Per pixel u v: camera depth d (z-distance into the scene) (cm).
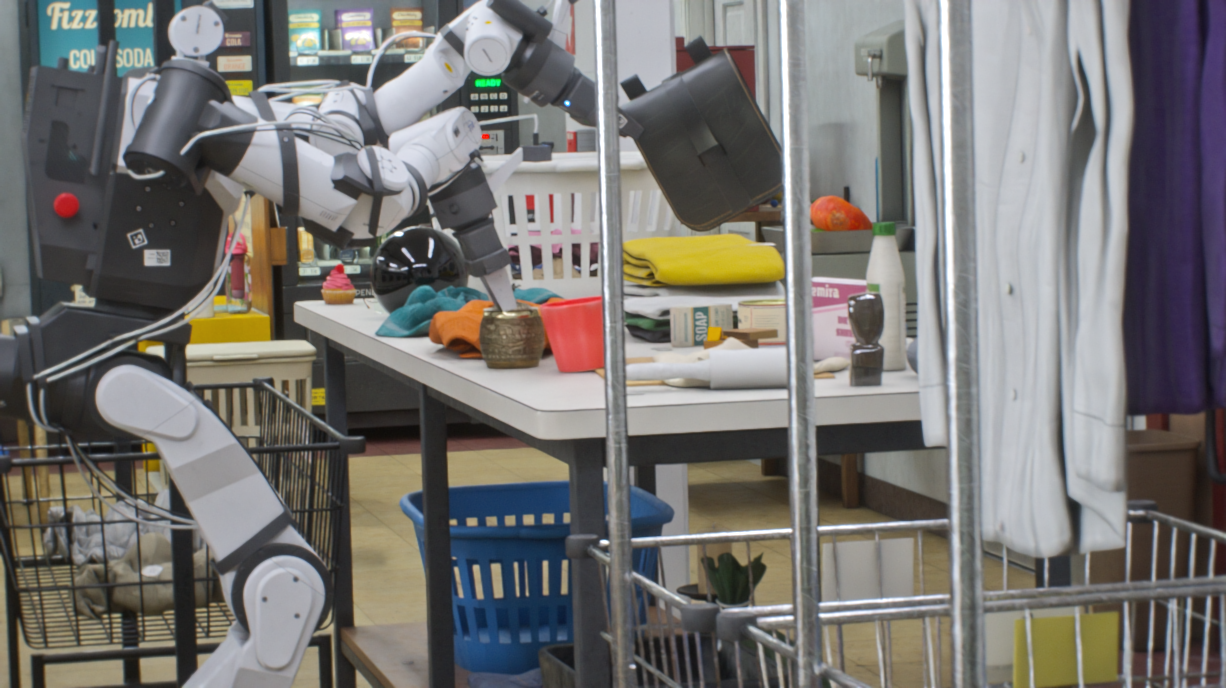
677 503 659.4
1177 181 275.4
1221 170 268.7
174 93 407.0
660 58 652.1
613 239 340.1
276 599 430.2
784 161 281.0
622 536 342.6
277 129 407.6
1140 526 679.8
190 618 483.0
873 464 928.2
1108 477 267.6
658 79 652.3
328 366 610.7
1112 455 267.1
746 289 525.7
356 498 994.9
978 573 225.4
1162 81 278.1
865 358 402.8
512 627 554.7
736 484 1001.6
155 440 427.2
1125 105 263.1
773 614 319.3
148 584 486.7
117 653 488.4
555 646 448.4
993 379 292.6
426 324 511.3
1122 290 265.9
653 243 539.8
